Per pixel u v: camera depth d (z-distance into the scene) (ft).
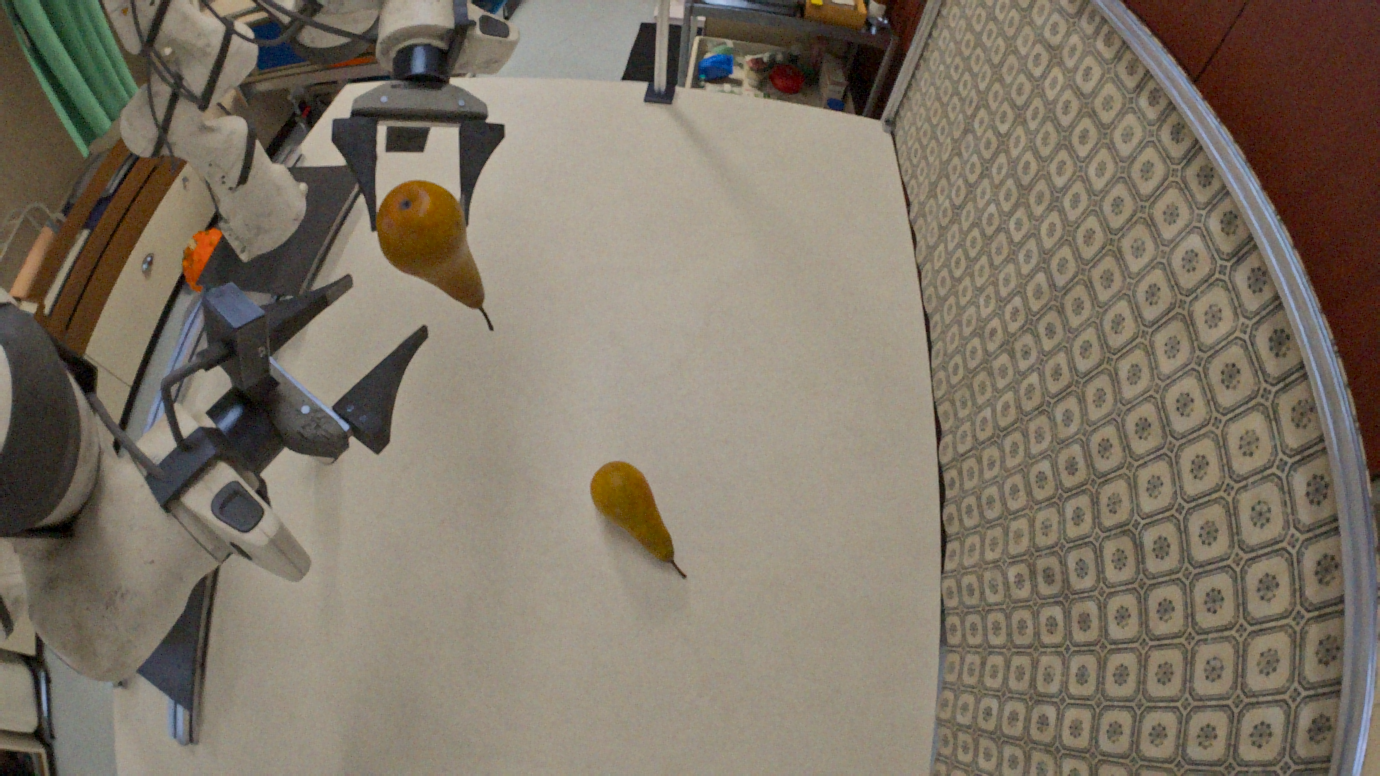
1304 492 0.549
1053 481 1.489
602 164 3.000
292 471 2.015
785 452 2.299
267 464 0.826
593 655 1.846
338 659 1.675
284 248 2.396
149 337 4.764
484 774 1.557
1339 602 0.378
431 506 2.043
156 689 1.327
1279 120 0.890
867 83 5.740
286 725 1.472
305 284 2.436
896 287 2.769
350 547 1.908
